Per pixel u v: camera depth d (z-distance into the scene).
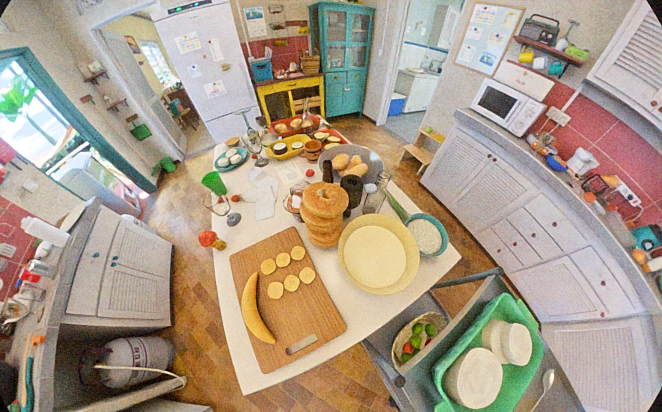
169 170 1.905
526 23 0.400
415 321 0.518
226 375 0.687
